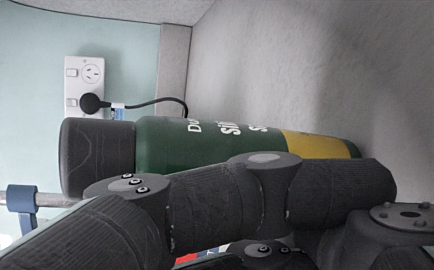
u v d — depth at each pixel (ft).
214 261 0.329
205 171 0.268
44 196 1.783
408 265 0.186
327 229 0.286
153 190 0.239
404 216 0.228
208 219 0.257
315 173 0.263
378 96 0.535
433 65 0.477
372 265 0.211
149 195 0.233
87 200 0.235
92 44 1.852
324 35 0.679
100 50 1.873
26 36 1.795
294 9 0.798
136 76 1.967
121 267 0.191
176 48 1.864
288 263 0.321
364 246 0.229
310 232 0.308
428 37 0.495
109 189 0.256
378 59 0.549
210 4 1.462
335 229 0.276
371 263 0.228
